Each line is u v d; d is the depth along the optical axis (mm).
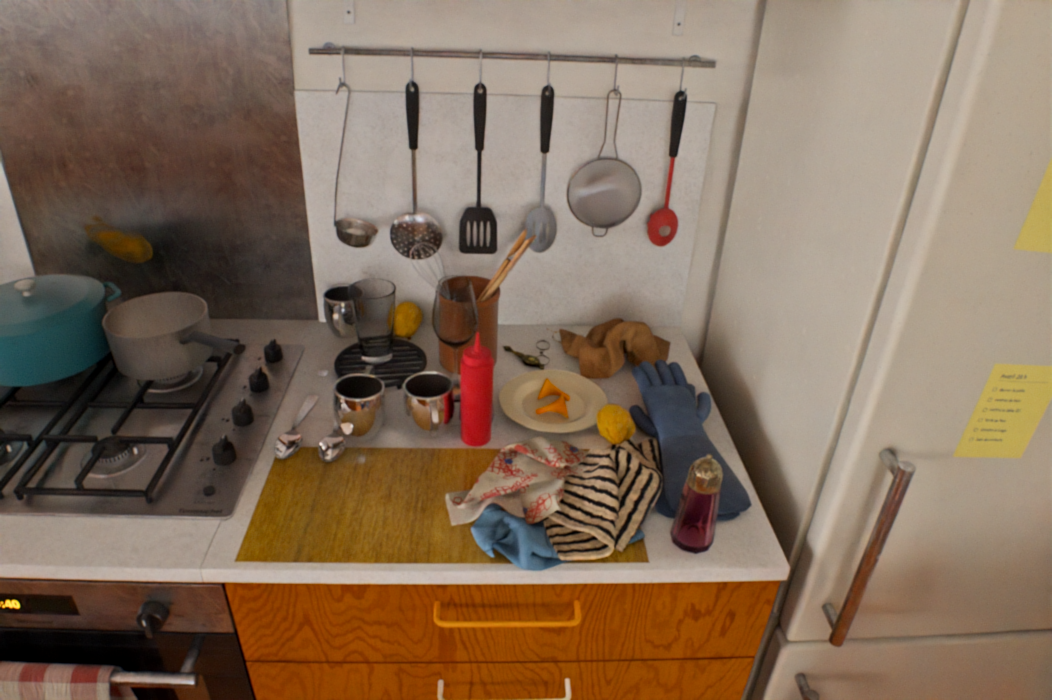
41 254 1481
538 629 1073
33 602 1006
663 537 1061
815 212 1065
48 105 1330
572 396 1363
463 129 1387
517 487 1111
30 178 1399
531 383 1379
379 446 1219
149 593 1004
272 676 1107
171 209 1447
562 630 1076
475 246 1451
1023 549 1060
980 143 739
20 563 958
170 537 1017
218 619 1036
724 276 1479
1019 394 908
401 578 991
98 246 1479
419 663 1103
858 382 935
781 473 1178
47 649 1061
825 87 1031
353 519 1064
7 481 1065
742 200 1376
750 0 1300
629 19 1310
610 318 1610
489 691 1146
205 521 1048
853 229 951
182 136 1374
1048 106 721
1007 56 694
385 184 1435
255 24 1280
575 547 1013
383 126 1377
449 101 1359
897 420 921
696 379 1442
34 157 1378
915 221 809
